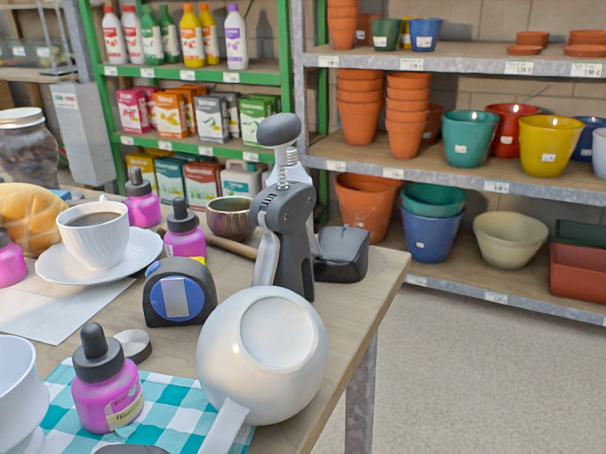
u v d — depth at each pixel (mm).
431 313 1882
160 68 2160
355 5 1718
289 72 1904
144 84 2774
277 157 452
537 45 1632
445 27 1953
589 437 1351
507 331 1771
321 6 2091
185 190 2485
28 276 590
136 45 2243
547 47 1676
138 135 2421
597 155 1589
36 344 476
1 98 3072
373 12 2053
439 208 1825
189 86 2448
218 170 2386
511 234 2058
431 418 1426
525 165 1649
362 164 1823
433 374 1587
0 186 564
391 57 1614
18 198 566
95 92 2358
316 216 2414
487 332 1769
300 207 473
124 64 2299
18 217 573
